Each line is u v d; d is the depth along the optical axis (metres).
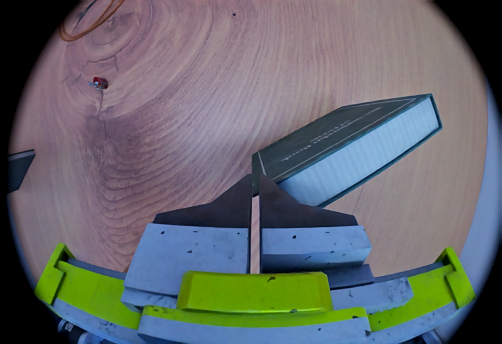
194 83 0.295
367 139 0.130
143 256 0.063
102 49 0.270
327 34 0.281
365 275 0.069
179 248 0.068
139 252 0.064
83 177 0.320
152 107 0.300
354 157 0.132
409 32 0.273
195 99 0.301
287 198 0.101
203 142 0.315
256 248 0.354
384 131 0.129
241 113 0.307
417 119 0.127
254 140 0.316
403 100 0.145
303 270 0.073
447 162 0.331
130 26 0.265
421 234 0.364
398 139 0.130
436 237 0.369
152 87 0.293
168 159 0.319
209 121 0.309
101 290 0.060
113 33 0.264
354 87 0.301
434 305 0.053
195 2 0.262
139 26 0.266
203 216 0.084
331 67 0.294
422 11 0.258
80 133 0.302
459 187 0.345
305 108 0.308
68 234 0.346
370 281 0.066
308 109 0.308
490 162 0.313
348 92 0.302
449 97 0.301
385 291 0.054
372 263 0.372
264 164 0.202
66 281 0.058
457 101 0.302
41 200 0.328
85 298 0.055
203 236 0.072
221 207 0.092
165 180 0.326
